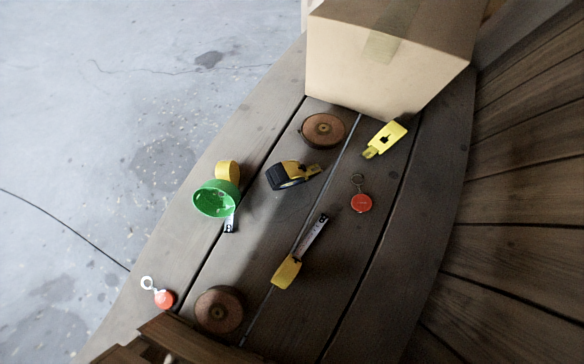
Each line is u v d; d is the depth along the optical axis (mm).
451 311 277
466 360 221
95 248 589
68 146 731
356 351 267
